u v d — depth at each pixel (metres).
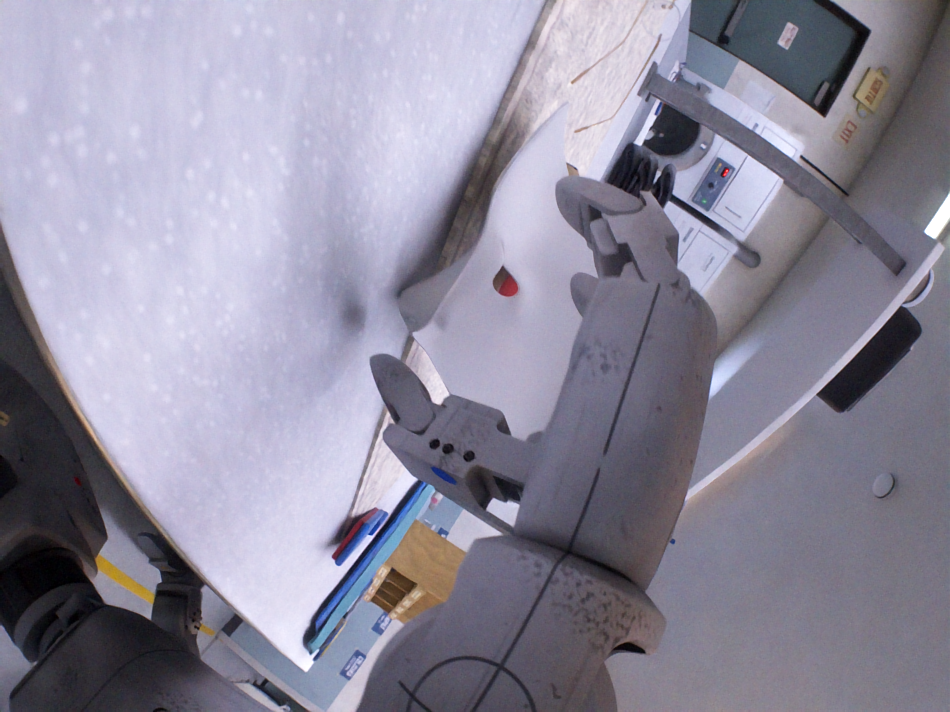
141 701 0.121
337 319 0.154
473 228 0.222
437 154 0.145
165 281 0.072
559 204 0.176
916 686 0.521
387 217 0.142
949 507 0.792
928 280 0.384
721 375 3.690
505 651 0.067
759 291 3.452
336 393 0.194
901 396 1.314
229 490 0.144
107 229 0.053
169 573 0.382
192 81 0.051
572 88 0.222
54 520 0.196
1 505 0.157
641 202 0.138
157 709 0.127
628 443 0.085
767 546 1.788
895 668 0.650
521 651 0.067
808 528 1.560
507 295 0.285
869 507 1.231
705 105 0.470
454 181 0.173
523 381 0.260
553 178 0.219
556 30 0.149
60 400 0.777
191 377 0.095
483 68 0.131
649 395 0.087
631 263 0.121
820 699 0.861
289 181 0.089
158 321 0.075
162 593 0.377
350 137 0.098
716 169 2.210
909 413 1.219
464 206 0.194
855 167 2.372
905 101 1.741
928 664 0.532
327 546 0.381
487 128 0.168
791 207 2.899
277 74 0.065
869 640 0.839
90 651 0.133
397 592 1.768
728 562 2.030
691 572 2.322
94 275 0.055
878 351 0.529
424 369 0.313
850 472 1.466
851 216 0.431
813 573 1.351
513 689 0.062
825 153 2.478
